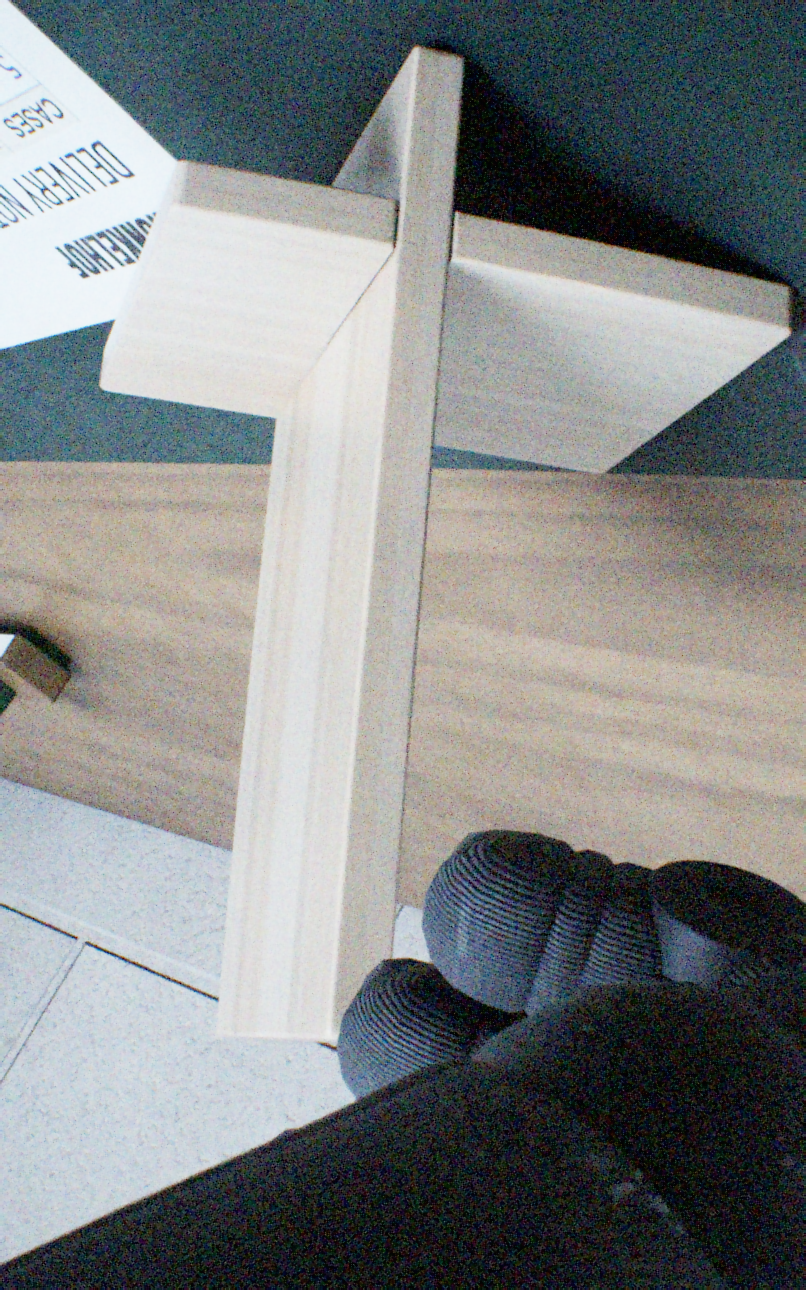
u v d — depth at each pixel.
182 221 0.248
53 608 0.671
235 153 0.321
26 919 0.994
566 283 0.260
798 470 0.317
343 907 0.233
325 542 0.270
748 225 0.264
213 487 0.478
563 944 0.139
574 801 0.548
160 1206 0.074
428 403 0.250
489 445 0.330
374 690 0.240
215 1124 0.801
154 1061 0.854
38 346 0.450
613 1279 0.072
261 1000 0.270
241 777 0.309
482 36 0.257
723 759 0.457
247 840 0.297
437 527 0.426
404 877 0.749
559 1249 0.072
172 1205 0.074
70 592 0.640
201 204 0.245
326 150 0.305
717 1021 0.085
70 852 1.006
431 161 0.257
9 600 0.696
